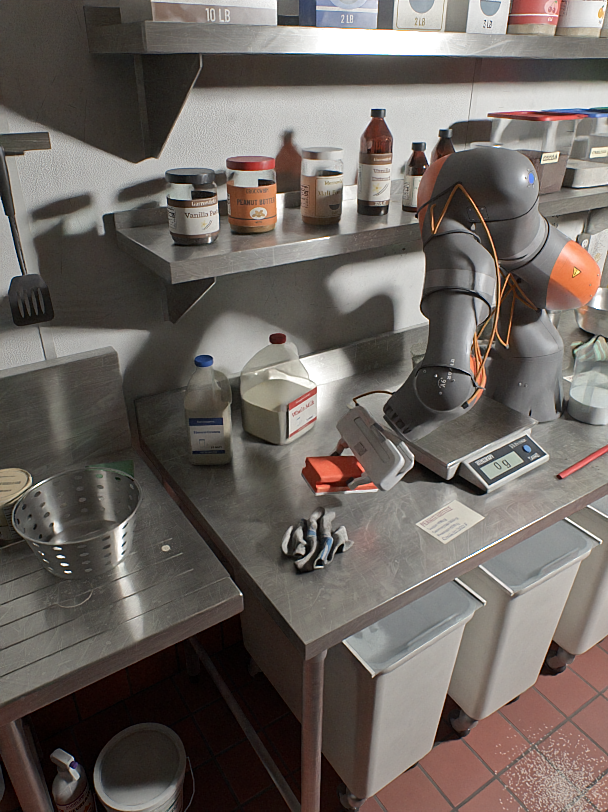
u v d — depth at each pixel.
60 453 1.393
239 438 1.524
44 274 1.270
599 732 1.823
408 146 1.642
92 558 1.077
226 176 1.398
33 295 1.273
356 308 1.778
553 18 1.417
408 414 1.164
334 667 1.366
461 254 1.147
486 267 1.148
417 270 1.849
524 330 1.546
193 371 1.564
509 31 1.430
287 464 1.425
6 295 1.246
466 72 1.646
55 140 1.180
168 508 1.284
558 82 1.848
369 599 1.067
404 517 1.260
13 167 1.158
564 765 1.736
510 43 1.295
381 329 1.869
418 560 1.151
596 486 1.355
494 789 1.679
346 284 1.721
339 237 1.260
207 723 1.843
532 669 1.722
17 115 1.129
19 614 1.036
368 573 1.122
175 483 1.370
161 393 1.516
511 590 1.387
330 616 1.034
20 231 1.210
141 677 1.911
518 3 1.396
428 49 1.191
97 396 1.385
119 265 1.348
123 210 1.304
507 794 1.667
